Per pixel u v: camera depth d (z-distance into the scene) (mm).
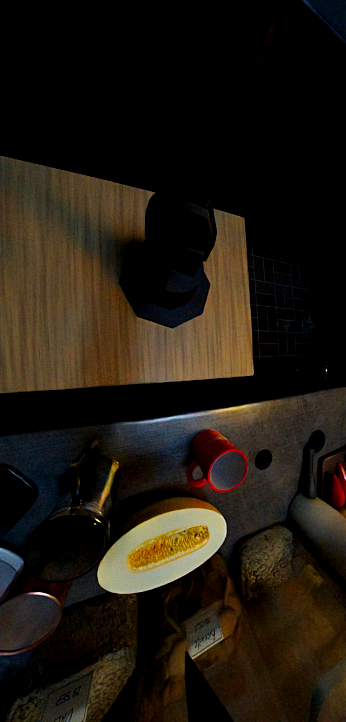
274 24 425
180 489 318
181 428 316
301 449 424
